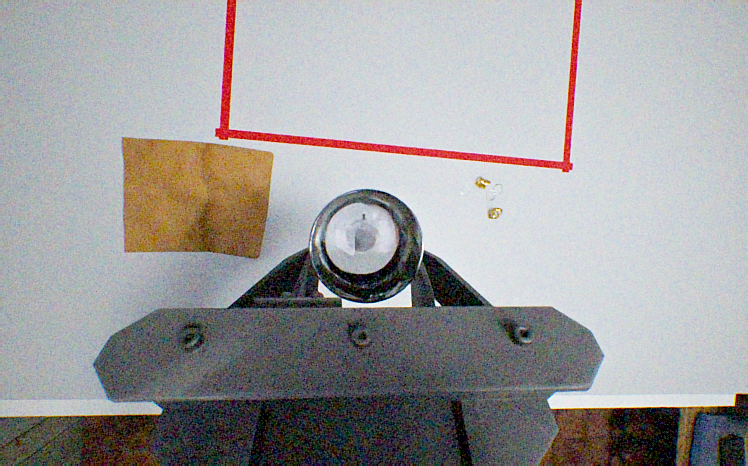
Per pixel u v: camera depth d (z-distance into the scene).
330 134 0.616
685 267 0.734
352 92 0.618
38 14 0.543
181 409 0.090
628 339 0.720
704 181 0.733
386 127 0.630
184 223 0.584
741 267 0.755
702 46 0.720
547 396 0.097
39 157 0.551
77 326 0.568
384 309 0.080
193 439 0.085
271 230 0.607
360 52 0.618
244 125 0.594
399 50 0.628
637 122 0.704
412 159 0.639
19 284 0.553
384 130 0.629
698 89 0.722
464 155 0.653
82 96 0.556
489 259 0.668
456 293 0.134
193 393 0.063
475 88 0.651
